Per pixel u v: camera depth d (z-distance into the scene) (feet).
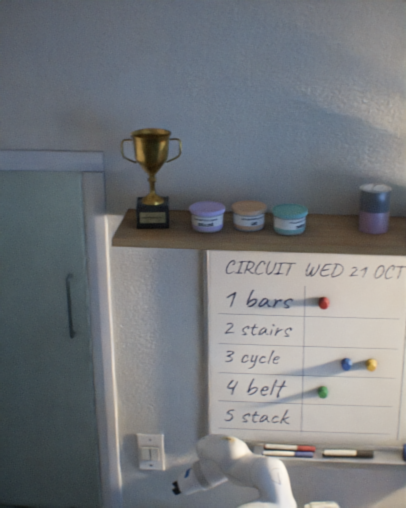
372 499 8.798
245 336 8.273
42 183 12.568
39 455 14.125
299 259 7.968
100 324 8.369
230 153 7.747
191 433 8.730
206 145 7.743
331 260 7.942
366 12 7.233
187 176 7.854
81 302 13.133
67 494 14.332
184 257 8.113
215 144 7.733
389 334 8.129
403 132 7.538
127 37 7.492
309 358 8.287
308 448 8.507
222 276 8.093
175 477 8.924
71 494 14.324
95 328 8.397
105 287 8.236
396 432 8.466
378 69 7.381
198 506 9.019
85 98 7.704
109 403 8.649
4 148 7.927
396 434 8.473
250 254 7.996
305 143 7.653
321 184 7.762
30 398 13.778
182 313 8.302
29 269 13.036
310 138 7.635
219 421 8.605
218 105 7.615
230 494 8.932
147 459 8.838
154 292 8.258
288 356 8.300
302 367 8.325
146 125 7.734
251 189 7.838
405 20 7.223
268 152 7.712
